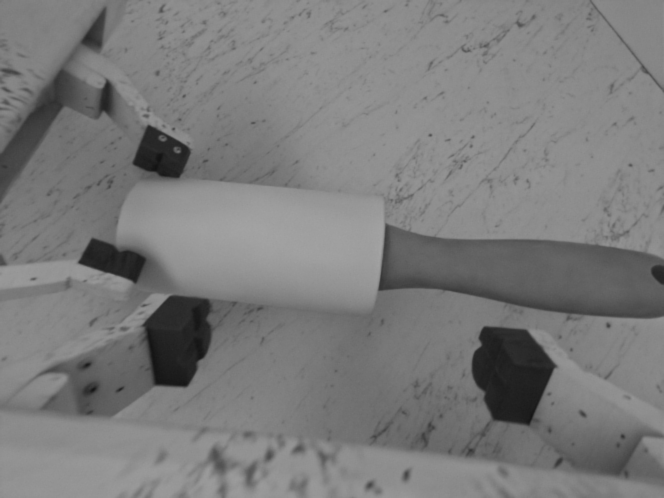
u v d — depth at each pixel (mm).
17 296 107
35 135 126
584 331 224
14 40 104
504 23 331
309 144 283
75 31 116
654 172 267
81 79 119
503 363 80
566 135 282
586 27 327
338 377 216
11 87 101
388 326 227
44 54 108
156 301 88
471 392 211
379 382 214
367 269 121
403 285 139
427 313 230
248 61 319
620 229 250
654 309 129
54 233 256
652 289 128
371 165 274
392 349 221
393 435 203
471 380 214
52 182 273
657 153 273
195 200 130
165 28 336
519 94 298
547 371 76
